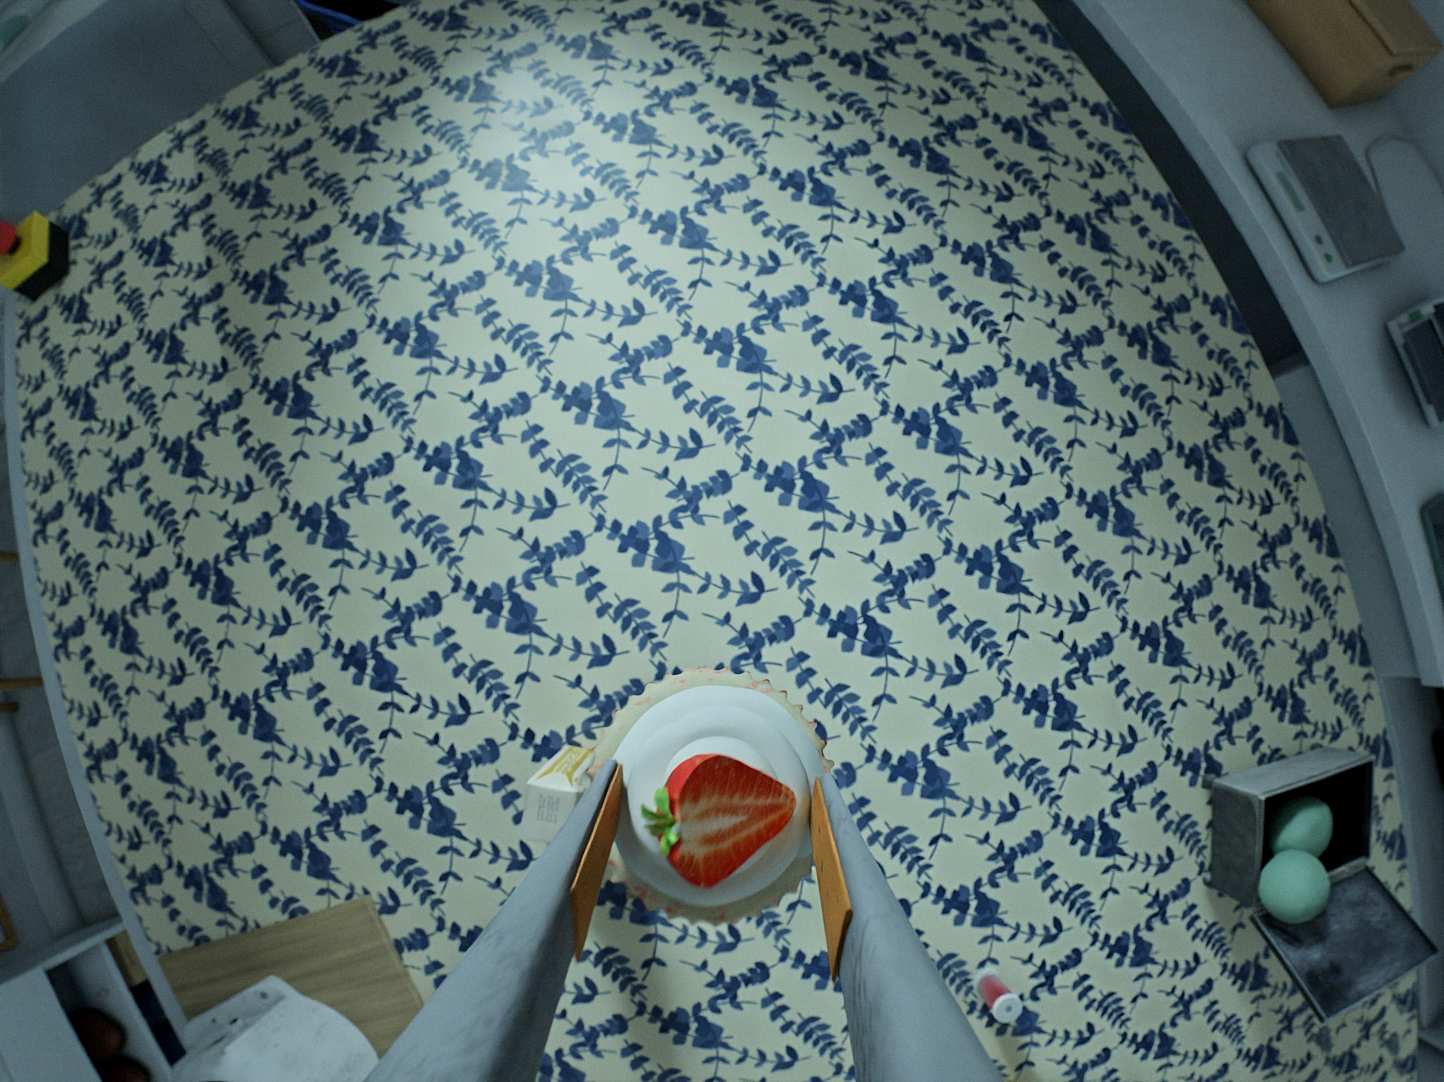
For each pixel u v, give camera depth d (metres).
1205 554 0.475
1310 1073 0.423
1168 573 0.472
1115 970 0.437
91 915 1.073
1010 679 0.460
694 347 0.480
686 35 0.514
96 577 0.448
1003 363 0.486
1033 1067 0.427
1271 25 0.529
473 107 0.501
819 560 0.466
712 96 0.506
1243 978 0.436
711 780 0.117
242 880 0.427
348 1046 0.390
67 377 0.466
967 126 0.511
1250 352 0.497
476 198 0.490
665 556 0.463
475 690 0.450
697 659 0.456
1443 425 0.484
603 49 0.510
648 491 0.468
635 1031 0.425
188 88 0.805
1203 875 0.443
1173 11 0.528
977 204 0.502
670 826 0.112
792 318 0.485
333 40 0.510
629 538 0.464
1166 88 0.515
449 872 0.435
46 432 0.460
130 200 0.487
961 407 0.481
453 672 0.450
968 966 0.436
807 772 0.147
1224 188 0.517
